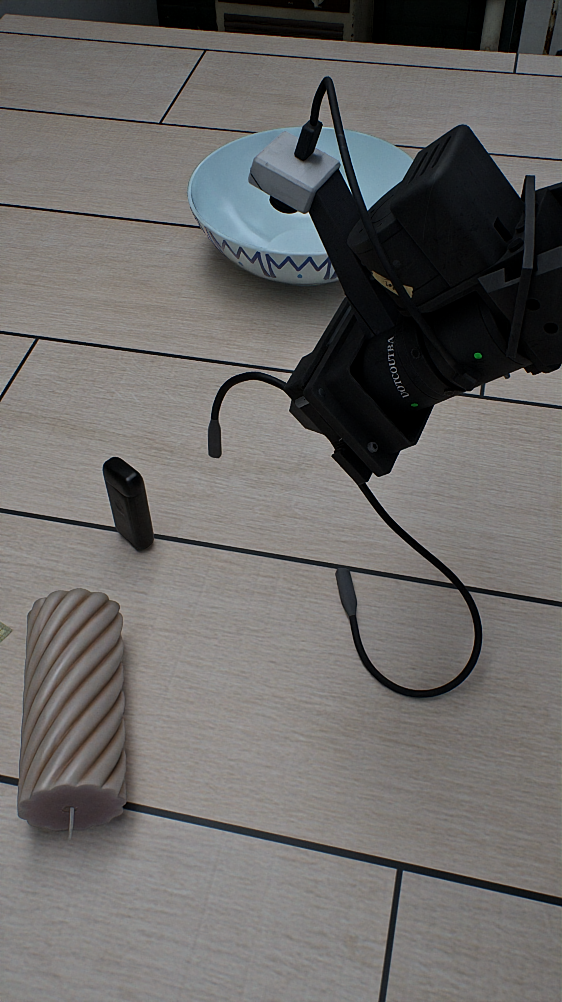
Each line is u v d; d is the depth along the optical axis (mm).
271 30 2264
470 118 1274
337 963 576
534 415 890
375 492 830
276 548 791
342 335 545
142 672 714
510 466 847
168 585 767
